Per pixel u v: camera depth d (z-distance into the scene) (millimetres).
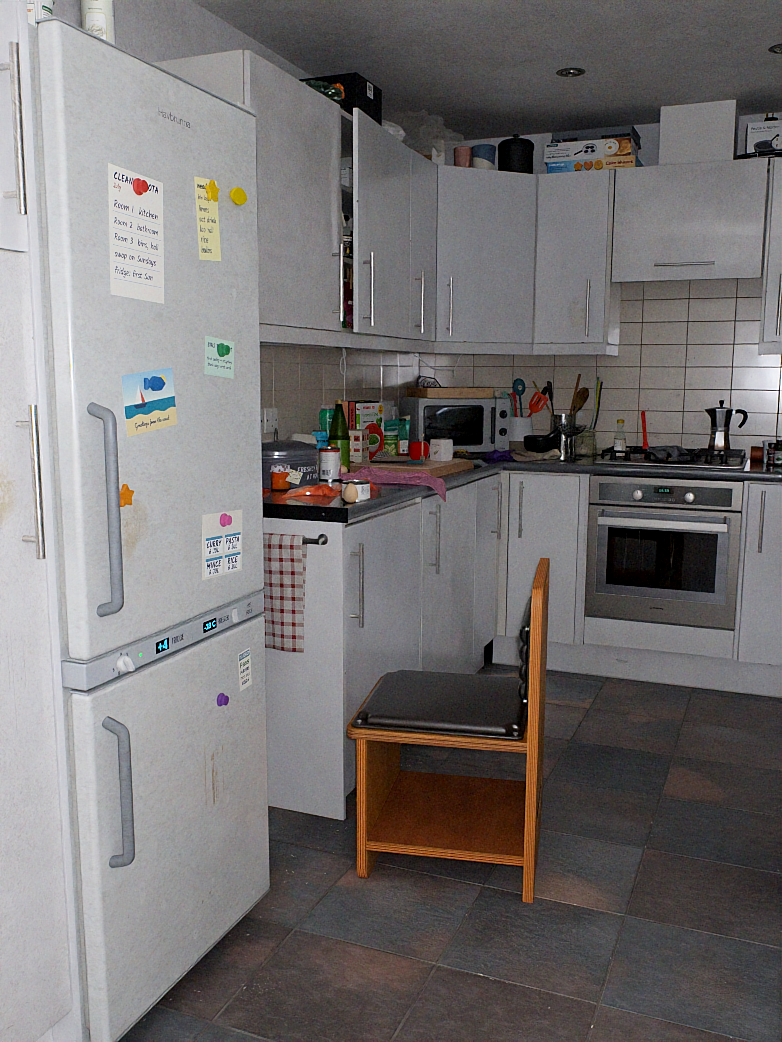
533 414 4555
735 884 2386
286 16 2939
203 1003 1925
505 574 4091
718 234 3831
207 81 2579
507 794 2630
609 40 3136
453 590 3533
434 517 3284
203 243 1802
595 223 4007
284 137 2724
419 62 3369
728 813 2777
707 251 3856
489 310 4078
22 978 1551
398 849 2350
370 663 2837
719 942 2140
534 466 3952
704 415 4258
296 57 3320
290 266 2806
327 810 2737
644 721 3520
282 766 2774
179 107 1706
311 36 3113
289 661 2712
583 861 2499
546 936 2162
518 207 4059
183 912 1889
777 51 3224
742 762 3146
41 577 1534
